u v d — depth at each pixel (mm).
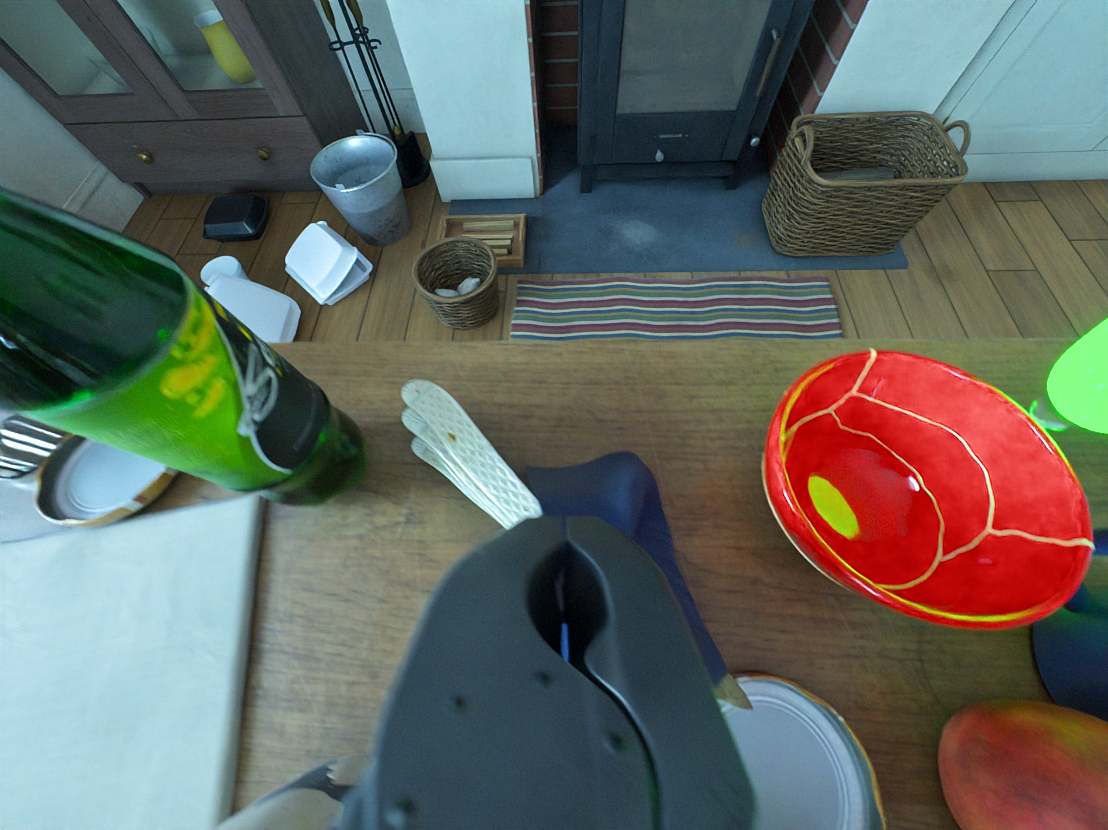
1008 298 1202
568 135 1601
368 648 220
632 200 1430
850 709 200
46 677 217
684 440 262
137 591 234
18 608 231
